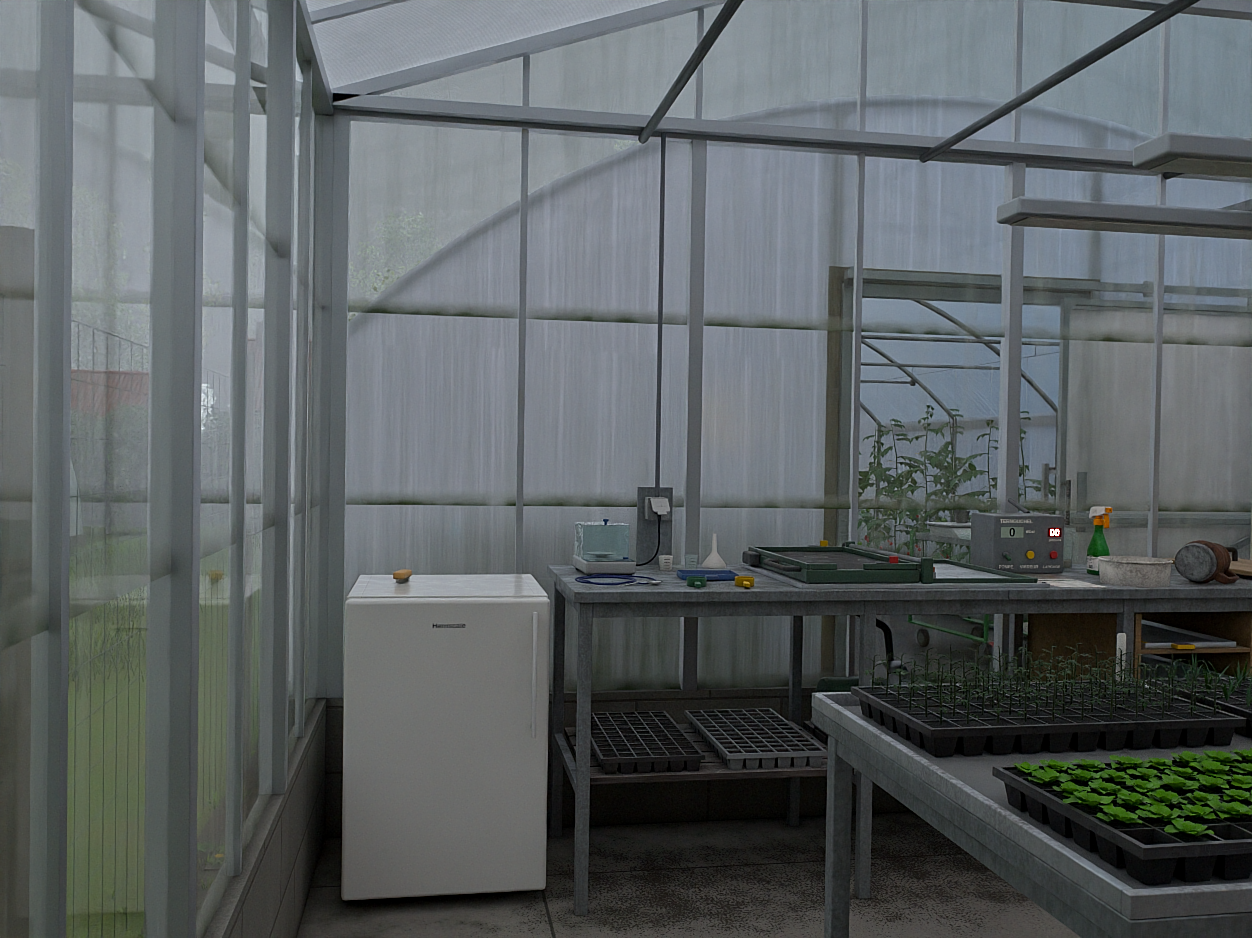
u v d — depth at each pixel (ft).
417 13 9.937
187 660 4.930
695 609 9.711
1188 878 3.713
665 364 16.570
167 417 4.895
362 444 15.801
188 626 4.928
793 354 16.925
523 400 11.706
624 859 10.915
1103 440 17.778
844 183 17.018
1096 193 17.782
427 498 15.980
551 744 11.591
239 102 6.514
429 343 15.941
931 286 17.425
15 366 6.118
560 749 10.898
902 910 9.792
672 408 16.602
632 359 16.478
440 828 9.597
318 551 11.337
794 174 16.871
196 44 4.886
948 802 4.659
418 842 9.566
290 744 9.551
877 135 12.123
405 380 15.891
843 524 17.055
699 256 11.960
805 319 16.948
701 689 12.094
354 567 15.815
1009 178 12.668
